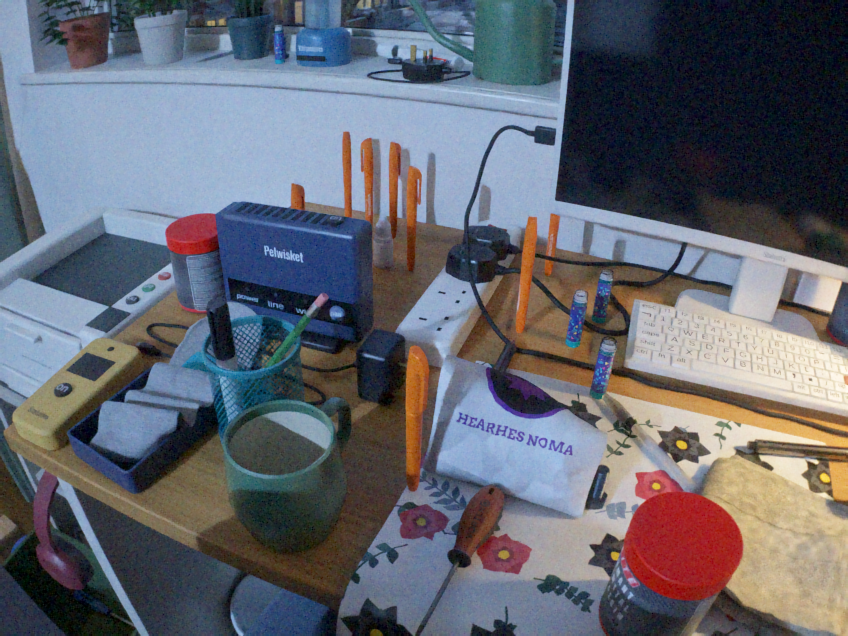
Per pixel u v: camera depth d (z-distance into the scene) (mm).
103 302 892
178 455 533
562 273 831
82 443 502
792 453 537
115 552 678
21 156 1262
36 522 649
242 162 1046
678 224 672
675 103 608
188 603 848
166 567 784
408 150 928
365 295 653
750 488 493
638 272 841
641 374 654
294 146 994
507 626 404
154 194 1158
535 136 692
